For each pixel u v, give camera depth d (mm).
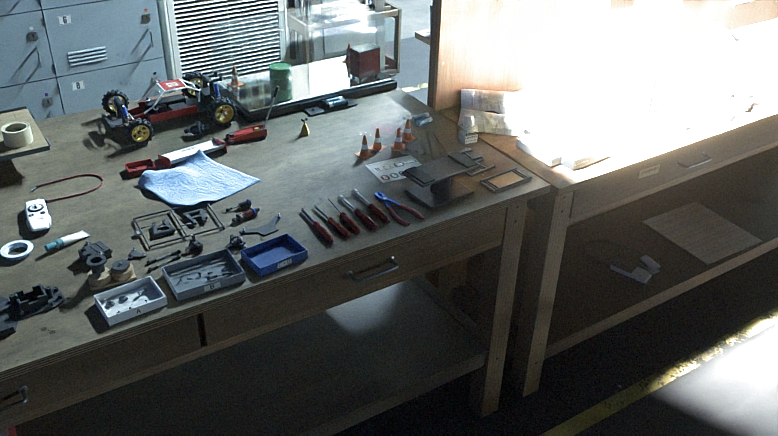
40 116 3202
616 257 2547
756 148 2284
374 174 1788
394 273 1680
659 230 2680
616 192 1994
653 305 2420
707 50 2514
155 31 3296
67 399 1377
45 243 1529
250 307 1501
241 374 1930
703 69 2408
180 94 2019
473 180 1780
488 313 1977
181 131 1945
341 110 2071
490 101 2113
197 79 2084
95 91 3278
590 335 2293
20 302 1339
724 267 2567
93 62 3216
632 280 2425
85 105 3283
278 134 1945
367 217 1614
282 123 1997
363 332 2073
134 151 1852
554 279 2030
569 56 2332
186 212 1618
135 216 1618
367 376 1936
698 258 2549
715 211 2802
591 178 1848
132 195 1686
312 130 1968
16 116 1861
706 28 2639
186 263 1469
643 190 2058
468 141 1913
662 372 2331
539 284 2014
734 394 2262
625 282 2435
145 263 1483
